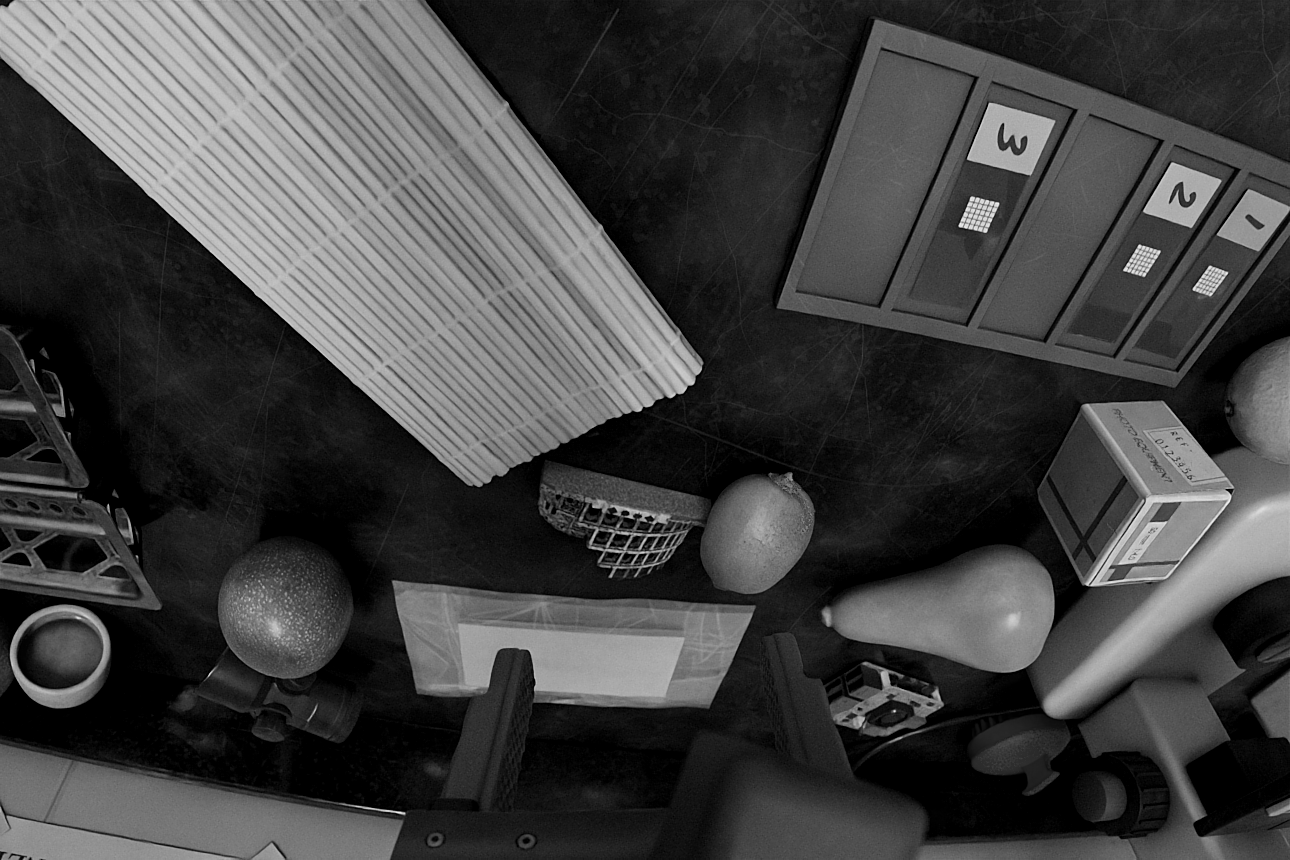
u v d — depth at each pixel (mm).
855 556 359
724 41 196
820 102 207
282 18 181
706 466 313
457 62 192
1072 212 225
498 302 248
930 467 316
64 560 367
